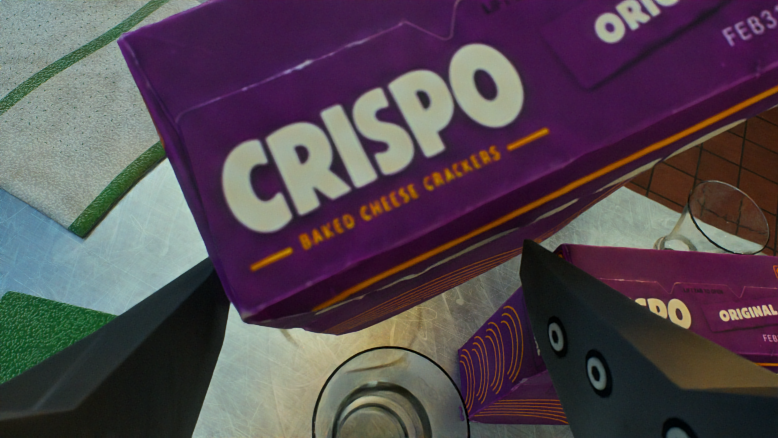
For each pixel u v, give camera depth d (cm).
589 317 9.4
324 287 9.4
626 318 9.0
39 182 48.6
